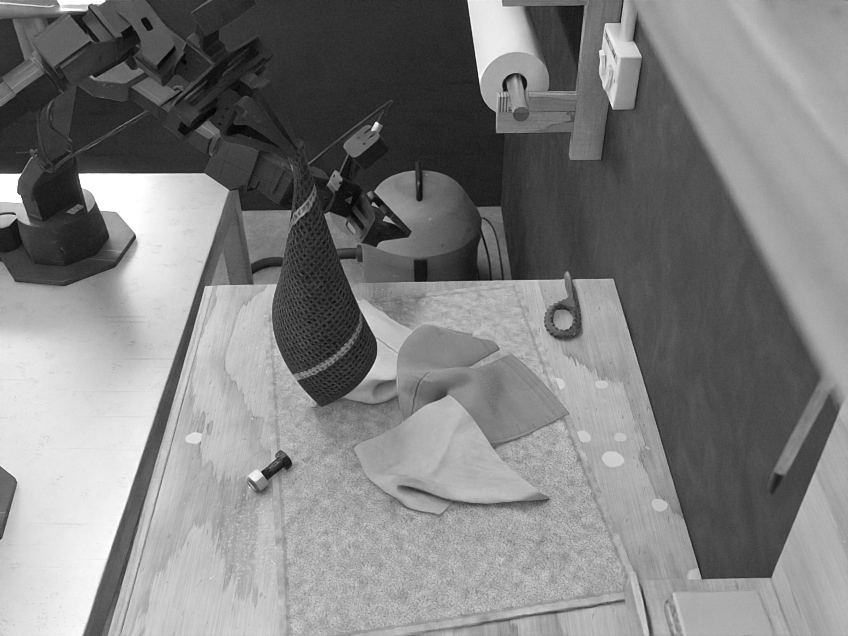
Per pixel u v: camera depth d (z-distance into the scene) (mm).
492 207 3159
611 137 1360
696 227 955
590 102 1369
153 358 1288
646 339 1172
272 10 2704
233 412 1149
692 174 965
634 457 1084
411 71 2835
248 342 1253
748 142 165
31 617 970
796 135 144
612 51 1206
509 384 1171
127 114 2915
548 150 2006
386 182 2455
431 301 1312
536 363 1208
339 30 2746
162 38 888
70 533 1054
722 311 878
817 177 137
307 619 915
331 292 1008
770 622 659
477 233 2437
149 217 1571
